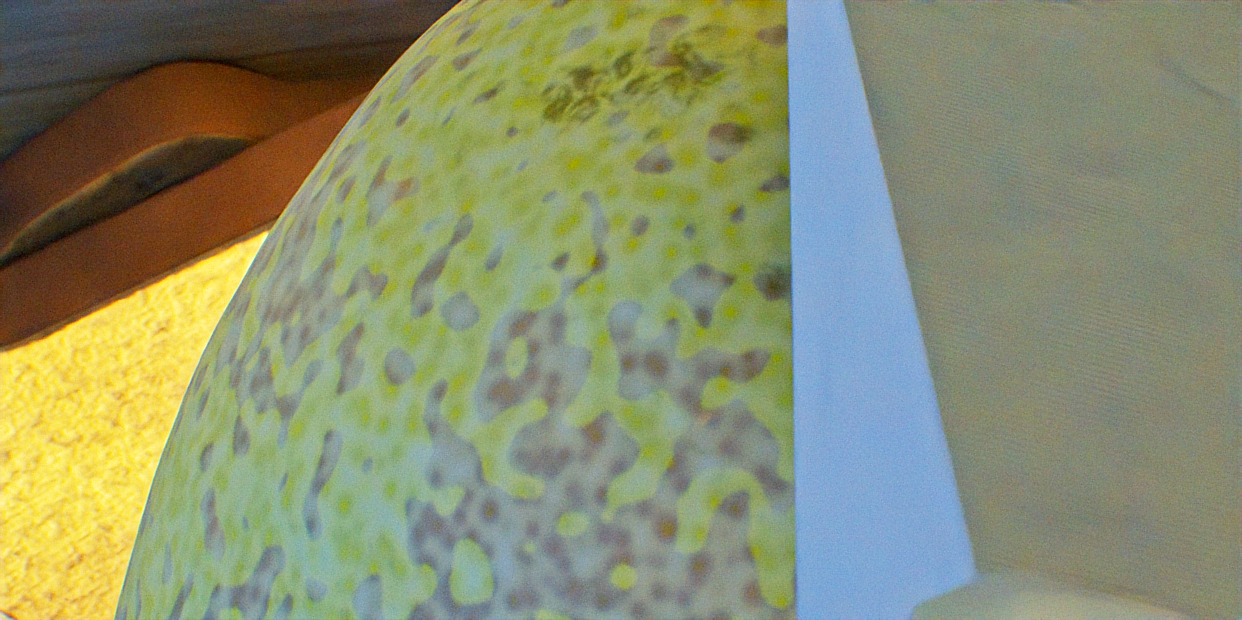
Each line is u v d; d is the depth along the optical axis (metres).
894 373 0.100
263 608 0.148
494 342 0.141
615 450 0.137
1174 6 0.134
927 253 0.104
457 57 0.152
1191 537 0.093
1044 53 0.124
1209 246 0.112
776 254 0.137
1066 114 0.119
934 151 0.112
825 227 0.115
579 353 0.139
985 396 0.096
